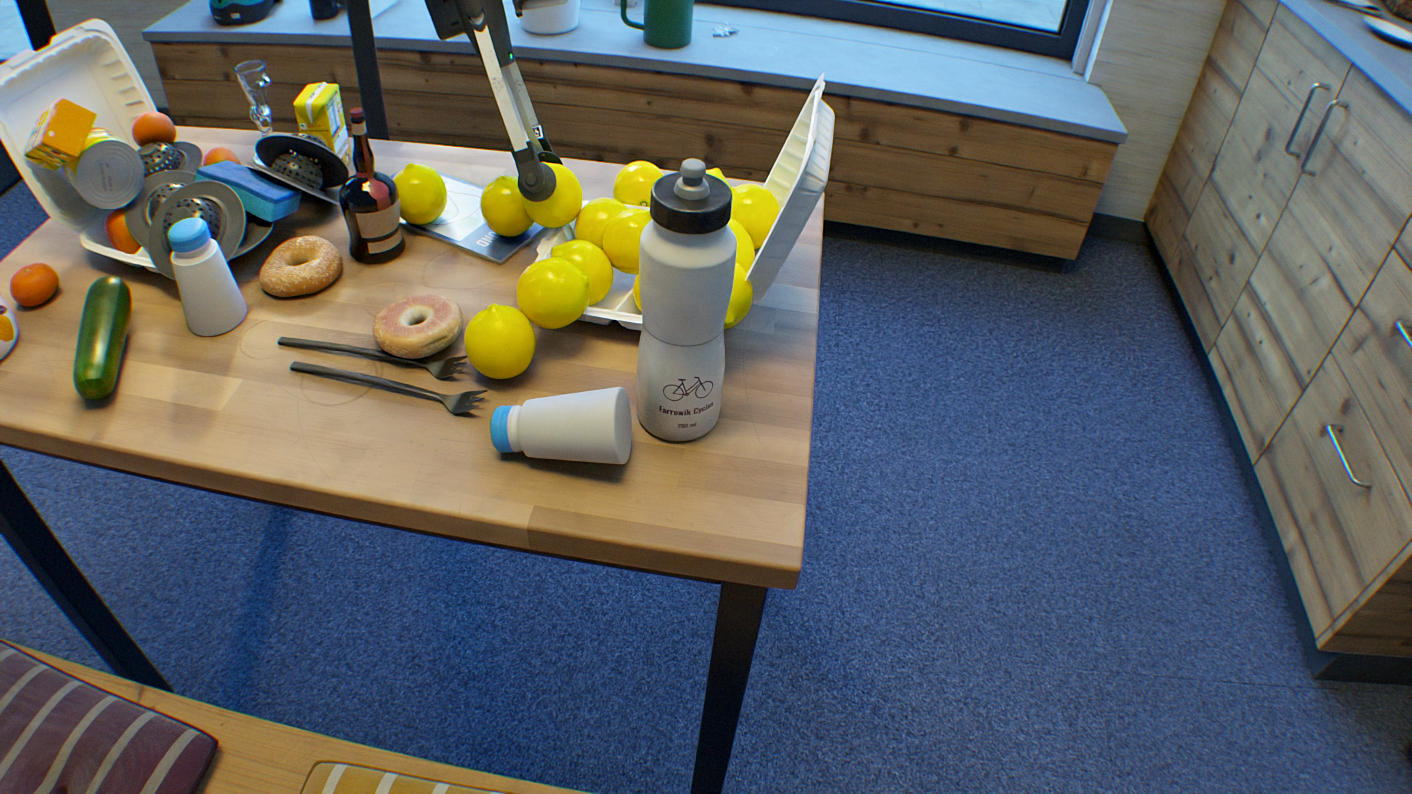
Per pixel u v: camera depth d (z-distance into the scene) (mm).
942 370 1956
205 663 1297
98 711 739
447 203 965
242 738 785
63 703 737
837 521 1617
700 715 1316
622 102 2096
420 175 889
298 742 790
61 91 835
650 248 609
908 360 1973
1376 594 1203
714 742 919
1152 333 2129
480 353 729
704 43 2085
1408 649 1298
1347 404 1349
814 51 2101
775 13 2293
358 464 685
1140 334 2121
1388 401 1233
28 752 690
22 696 734
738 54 2046
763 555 649
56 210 821
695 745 1279
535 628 1408
